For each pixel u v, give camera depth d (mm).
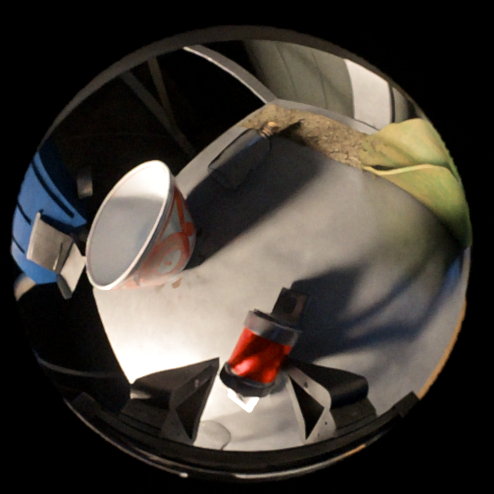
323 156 173
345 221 144
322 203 156
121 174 1249
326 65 381
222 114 1439
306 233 153
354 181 152
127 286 117
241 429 108
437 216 98
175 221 124
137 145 1184
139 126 1071
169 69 958
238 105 1174
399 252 117
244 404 109
